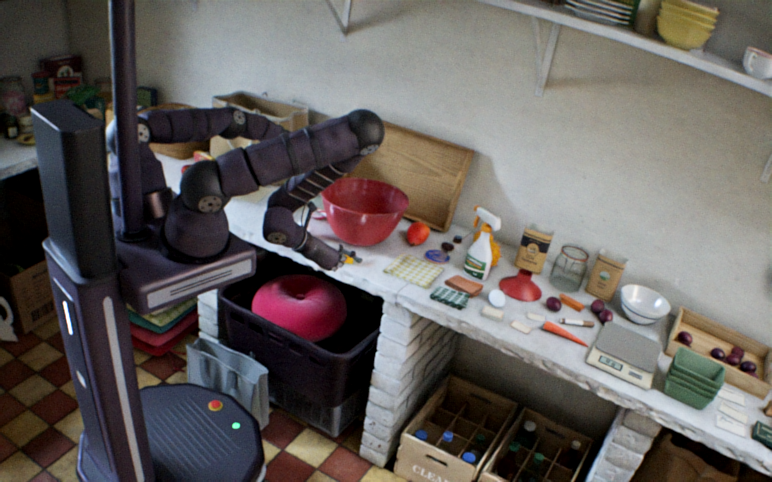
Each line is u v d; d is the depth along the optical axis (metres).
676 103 1.649
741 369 1.796
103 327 1.309
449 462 2.126
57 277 1.311
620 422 1.770
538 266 2.003
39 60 2.482
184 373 2.498
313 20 2.023
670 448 1.964
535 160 1.951
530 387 2.440
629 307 1.862
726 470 1.999
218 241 1.314
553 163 1.928
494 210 2.116
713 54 1.516
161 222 1.442
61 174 1.093
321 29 2.029
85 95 2.342
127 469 1.609
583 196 1.941
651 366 1.681
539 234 1.937
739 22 1.447
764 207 1.679
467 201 2.146
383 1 1.877
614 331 1.786
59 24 2.510
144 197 1.418
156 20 2.315
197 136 1.567
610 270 1.907
